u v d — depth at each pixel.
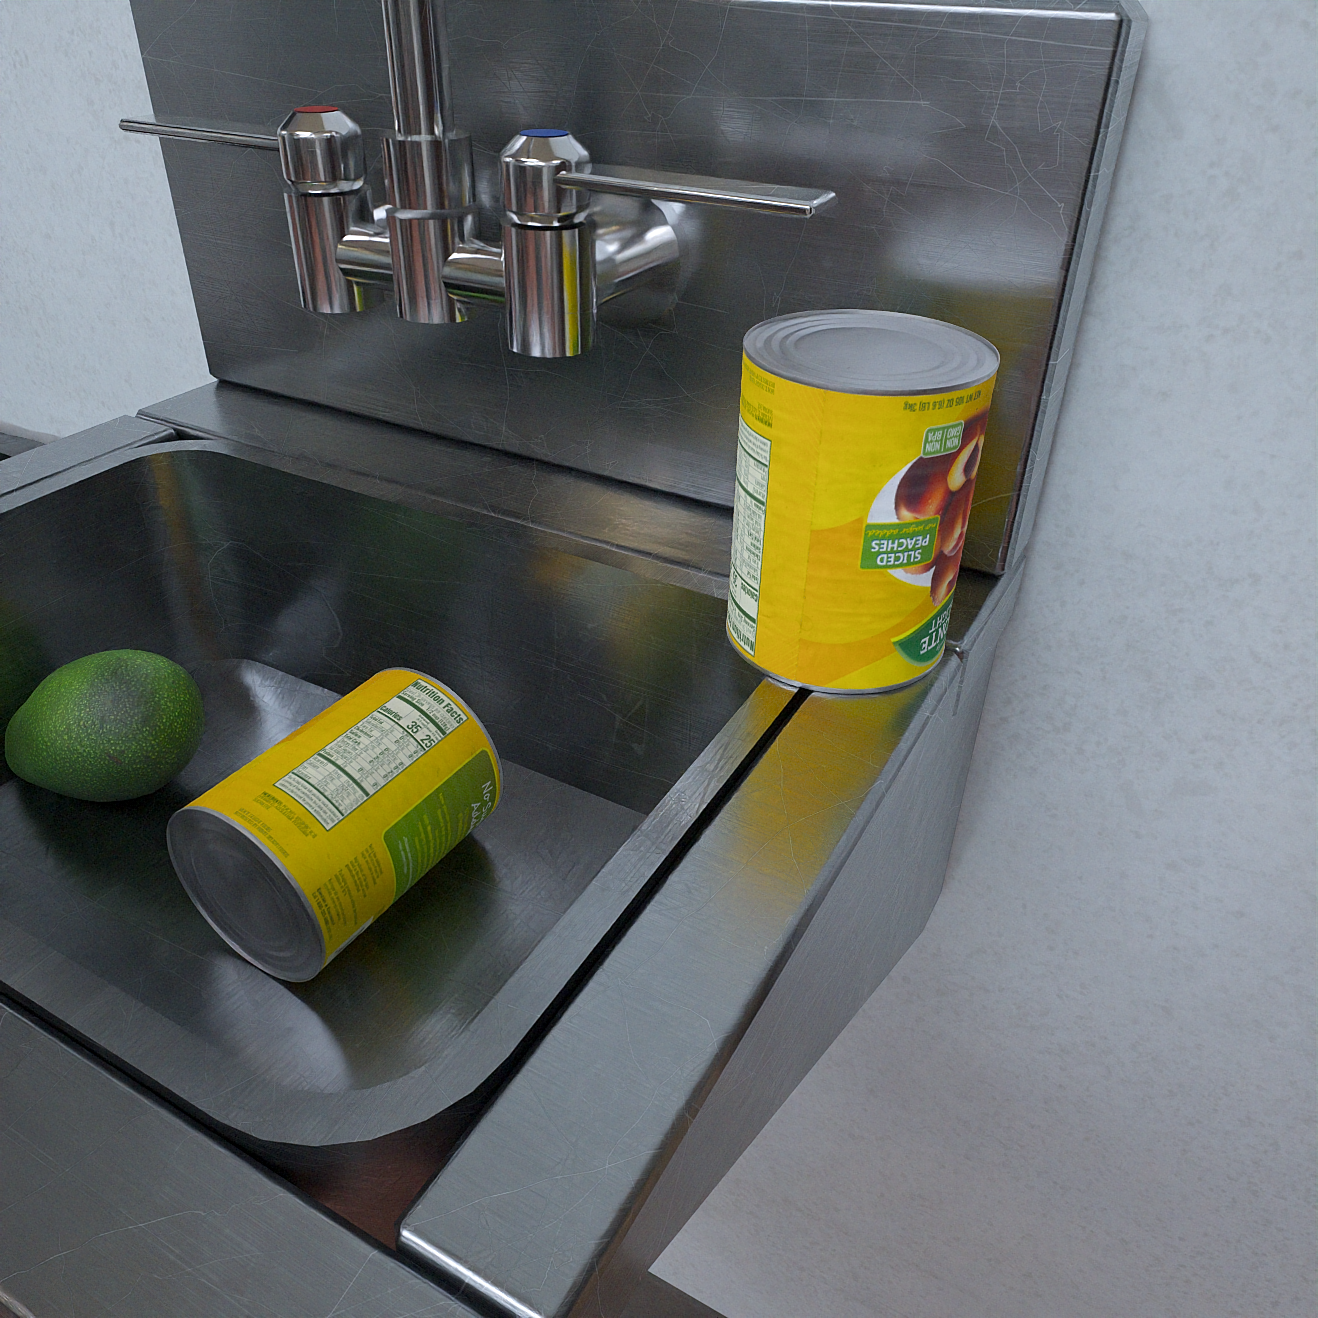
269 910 0.378
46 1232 0.202
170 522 0.522
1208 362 0.385
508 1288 0.195
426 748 0.410
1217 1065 0.531
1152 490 0.416
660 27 0.374
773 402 0.312
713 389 0.431
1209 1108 0.546
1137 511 0.422
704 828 0.300
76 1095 0.226
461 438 0.513
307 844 0.367
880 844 0.331
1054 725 0.486
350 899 0.377
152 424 0.532
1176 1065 0.544
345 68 0.445
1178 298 0.380
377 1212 0.233
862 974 0.399
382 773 0.395
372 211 0.413
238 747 0.514
